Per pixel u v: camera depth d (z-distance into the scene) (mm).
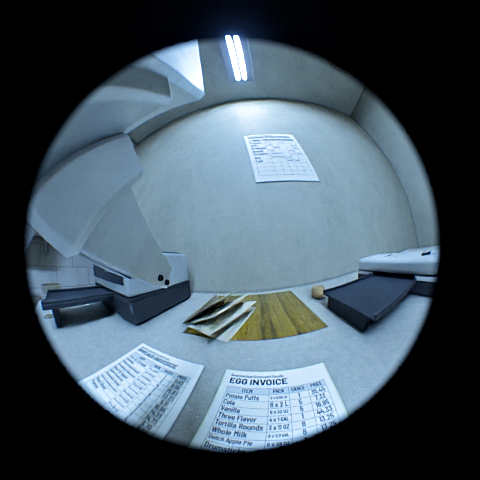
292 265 467
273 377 71
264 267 491
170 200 640
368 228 372
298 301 293
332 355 68
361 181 393
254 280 493
